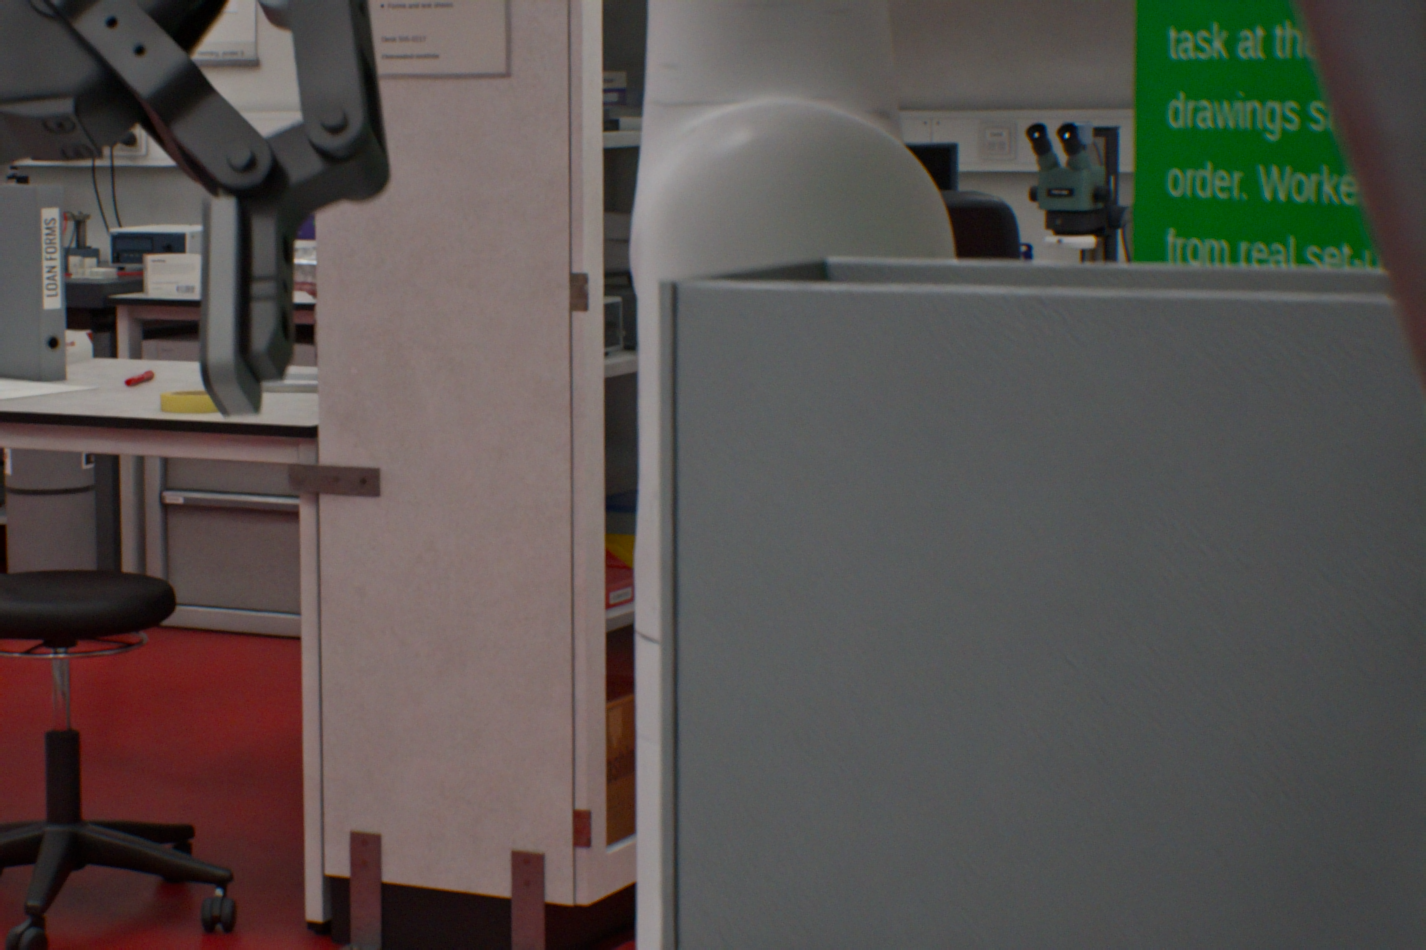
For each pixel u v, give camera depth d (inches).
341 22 25.37
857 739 22.77
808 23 40.22
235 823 220.07
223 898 192.71
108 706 260.97
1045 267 24.79
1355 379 20.99
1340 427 21.06
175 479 296.49
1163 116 35.27
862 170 37.63
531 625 181.50
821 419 22.67
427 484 183.83
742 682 23.12
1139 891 21.95
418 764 185.79
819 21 40.21
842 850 22.90
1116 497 21.77
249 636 292.47
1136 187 35.74
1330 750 21.28
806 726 22.93
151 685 269.68
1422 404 20.81
